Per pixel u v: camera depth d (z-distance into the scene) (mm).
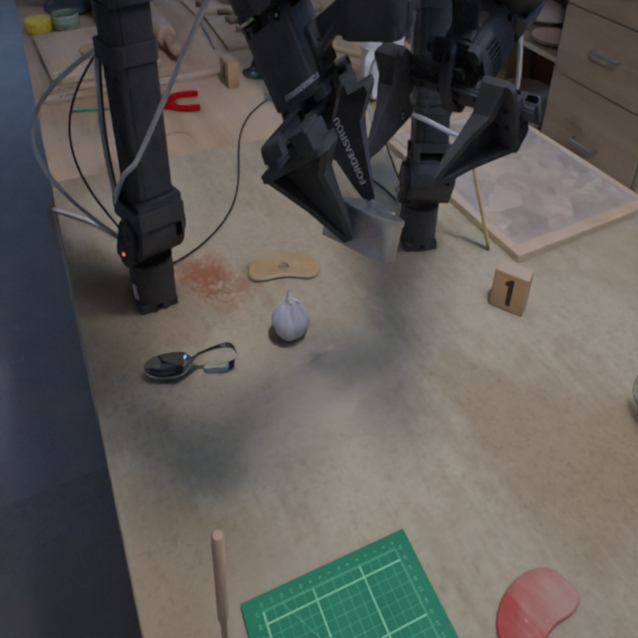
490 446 688
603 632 544
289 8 438
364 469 659
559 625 547
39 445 1696
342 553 588
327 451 675
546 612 550
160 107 649
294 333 779
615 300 890
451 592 565
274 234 978
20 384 1855
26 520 1530
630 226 1038
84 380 1877
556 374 775
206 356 774
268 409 715
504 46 540
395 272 918
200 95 1369
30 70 1435
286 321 773
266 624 533
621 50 2241
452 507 630
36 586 1411
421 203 925
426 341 810
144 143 682
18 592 1399
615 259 966
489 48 529
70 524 1527
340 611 544
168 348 781
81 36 1580
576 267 946
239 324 820
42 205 2583
